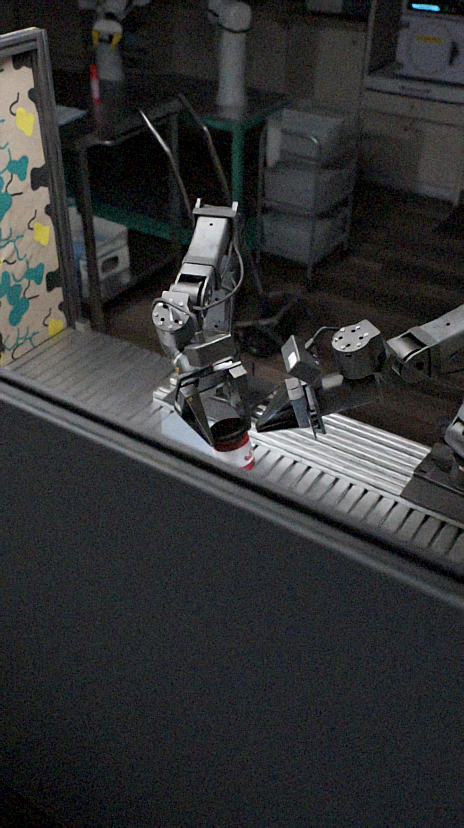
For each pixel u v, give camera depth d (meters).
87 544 0.696
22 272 1.906
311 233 3.861
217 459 0.596
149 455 0.600
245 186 5.150
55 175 1.854
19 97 1.734
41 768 1.024
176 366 1.346
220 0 3.682
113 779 0.915
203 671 0.693
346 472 1.614
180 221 4.271
